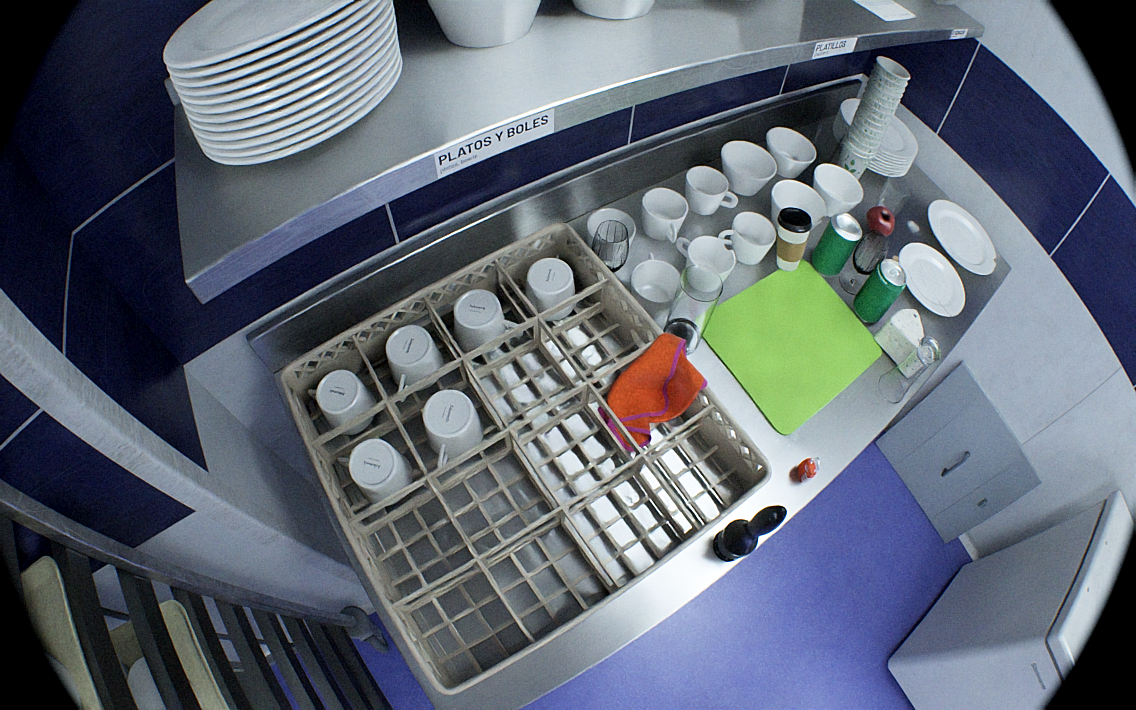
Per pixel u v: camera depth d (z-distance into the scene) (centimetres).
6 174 27.2
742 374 84.6
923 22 61.2
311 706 74.0
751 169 107.8
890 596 146.3
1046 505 113.4
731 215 102.3
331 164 35.8
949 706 102.7
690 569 70.0
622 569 70.0
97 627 33.6
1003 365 119.6
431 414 71.8
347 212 36.0
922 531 157.1
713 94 97.4
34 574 31.5
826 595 148.3
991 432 128.7
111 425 40.7
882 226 97.4
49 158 34.4
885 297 83.2
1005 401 122.6
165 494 53.8
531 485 75.7
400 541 69.0
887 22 57.2
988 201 104.4
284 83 30.6
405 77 41.5
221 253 31.8
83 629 31.3
